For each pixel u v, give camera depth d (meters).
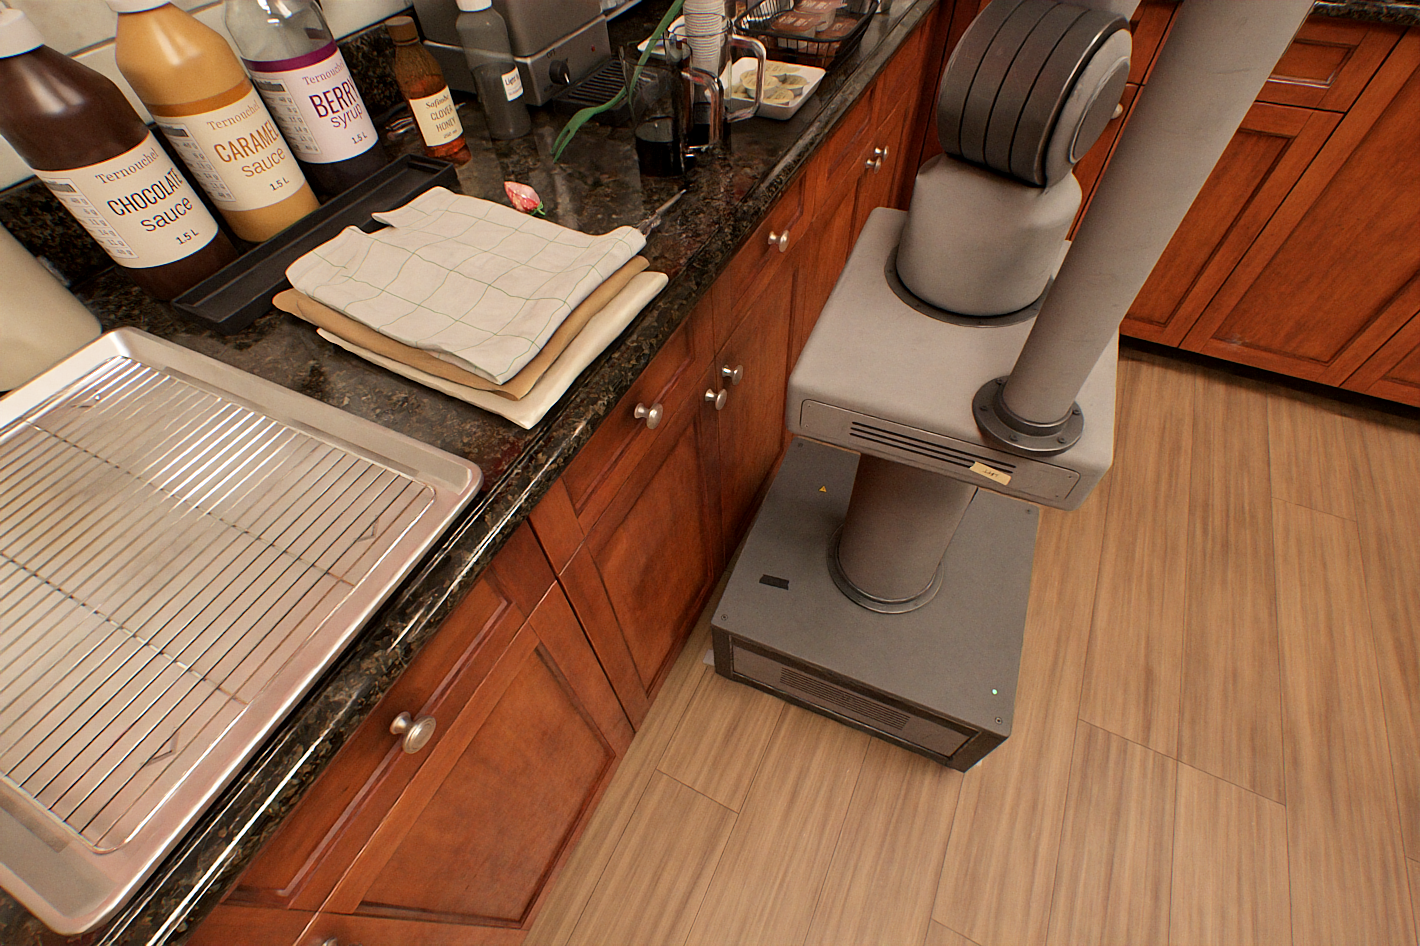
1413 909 1.044
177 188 0.622
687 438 0.899
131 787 0.373
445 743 0.576
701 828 1.149
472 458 0.524
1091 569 1.447
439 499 0.497
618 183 0.797
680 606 1.161
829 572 1.127
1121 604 1.392
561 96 0.917
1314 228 1.414
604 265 0.603
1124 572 1.440
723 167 0.813
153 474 0.522
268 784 0.380
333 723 0.403
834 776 1.196
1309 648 1.318
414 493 0.501
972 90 0.495
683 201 0.765
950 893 1.077
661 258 0.692
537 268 0.642
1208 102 0.316
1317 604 1.378
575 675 0.800
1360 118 1.247
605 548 0.770
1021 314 0.617
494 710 0.654
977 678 1.002
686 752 1.230
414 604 0.450
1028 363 0.479
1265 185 1.391
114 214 0.591
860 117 1.152
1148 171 0.349
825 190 1.081
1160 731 1.227
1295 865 1.087
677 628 1.194
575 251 0.658
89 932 0.315
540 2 0.848
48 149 0.541
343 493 0.483
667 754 1.229
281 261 0.705
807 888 1.088
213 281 0.666
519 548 0.578
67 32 0.629
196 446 0.540
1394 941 1.019
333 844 0.483
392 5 0.911
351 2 0.860
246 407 0.543
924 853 1.114
